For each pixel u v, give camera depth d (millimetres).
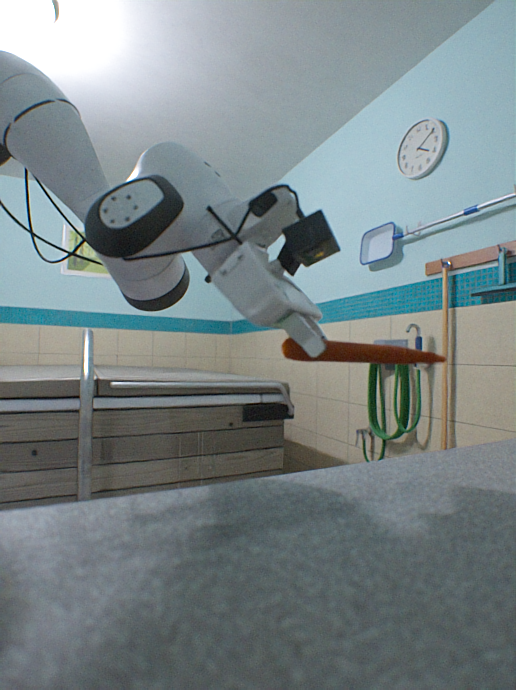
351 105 2125
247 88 2009
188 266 3754
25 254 3096
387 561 232
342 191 2314
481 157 1482
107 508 303
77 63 1826
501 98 1405
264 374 3199
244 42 1697
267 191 361
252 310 314
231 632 168
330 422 2337
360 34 1631
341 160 2332
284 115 2237
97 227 374
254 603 189
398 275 1876
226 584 205
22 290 3081
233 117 2268
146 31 1637
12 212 3055
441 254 1648
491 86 1442
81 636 161
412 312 1785
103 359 3364
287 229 372
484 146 1470
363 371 2083
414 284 1779
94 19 1569
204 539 257
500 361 1390
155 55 1780
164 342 3623
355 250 2184
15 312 3053
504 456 495
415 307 1771
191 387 1688
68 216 3255
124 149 2645
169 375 1996
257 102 2124
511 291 1320
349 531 273
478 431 1458
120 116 2265
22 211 3090
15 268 3060
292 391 2769
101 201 378
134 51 1754
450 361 1587
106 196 380
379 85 1953
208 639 163
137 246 379
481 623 173
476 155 1502
